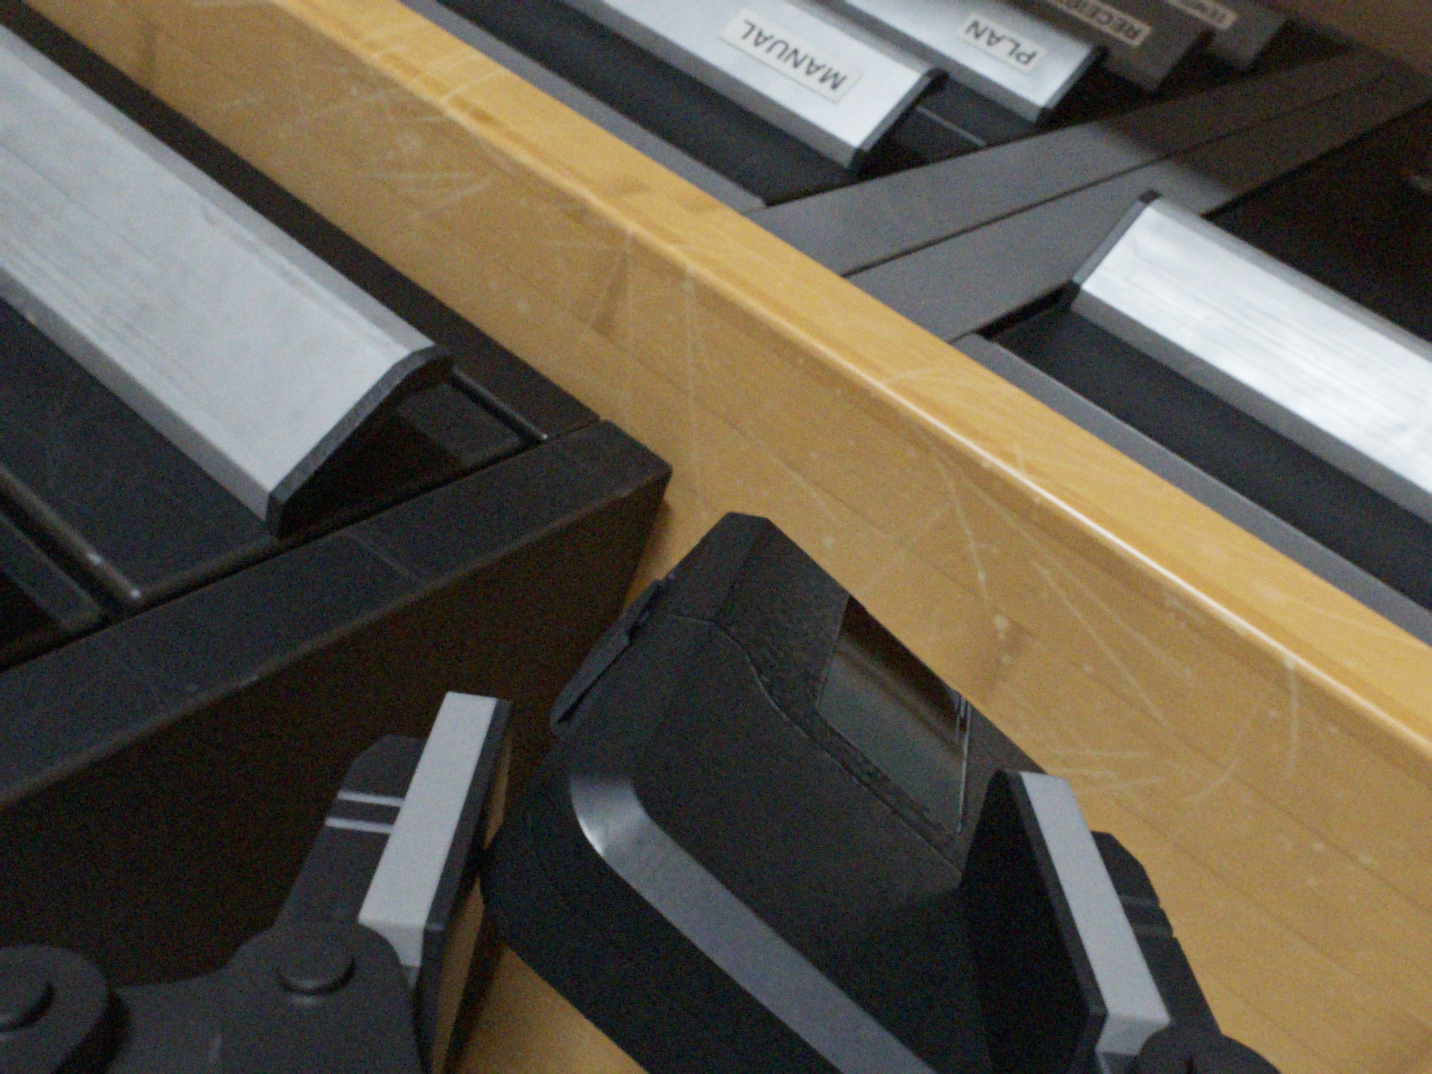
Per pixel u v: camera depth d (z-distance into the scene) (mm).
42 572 208
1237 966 254
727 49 402
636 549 296
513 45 379
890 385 257
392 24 323
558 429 284
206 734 202
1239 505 293
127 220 255
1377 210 563
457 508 251
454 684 262
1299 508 304
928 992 125
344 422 231
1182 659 238
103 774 187
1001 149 448
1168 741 246
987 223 390
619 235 280
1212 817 246
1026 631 255
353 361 236
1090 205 431
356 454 235
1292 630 233
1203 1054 96
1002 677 262
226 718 204
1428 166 624
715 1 409
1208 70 688
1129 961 109
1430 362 331
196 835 217
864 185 376
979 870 137
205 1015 93
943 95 483
